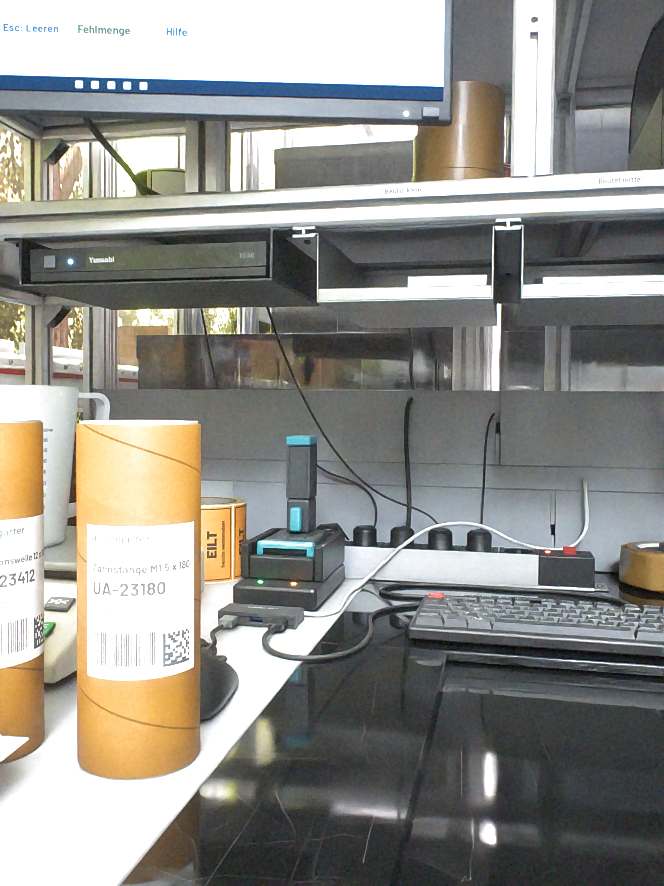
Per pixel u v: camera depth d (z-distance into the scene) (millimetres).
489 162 957
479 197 823
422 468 1233
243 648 795
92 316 1668
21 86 760
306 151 2627
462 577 1089
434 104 780
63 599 735
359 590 1059
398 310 923
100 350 1656
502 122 976
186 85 767
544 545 1198
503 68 1293
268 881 406
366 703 652
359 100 776
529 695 708
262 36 768
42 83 761
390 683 699
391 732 594
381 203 844
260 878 409
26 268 936
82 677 523
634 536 1171
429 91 777
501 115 973
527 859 450
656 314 940
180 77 766
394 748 566
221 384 1665
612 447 1173
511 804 513
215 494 1304
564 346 1356
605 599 1011
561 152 1358
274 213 856
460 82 949
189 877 409
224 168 882
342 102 776
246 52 768
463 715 660
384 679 710
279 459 1280
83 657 522
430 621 824
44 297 1555
